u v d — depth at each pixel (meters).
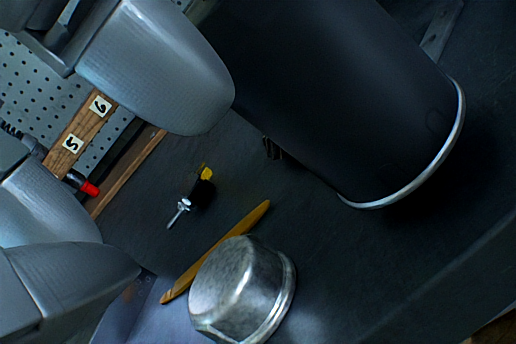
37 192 0.128
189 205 0.455
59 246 0.084
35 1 0.095
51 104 0.909
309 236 0.293
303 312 0.257
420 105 0.203
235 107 0.212
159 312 0.399
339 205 0.287
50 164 0.759
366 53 0.191
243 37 0.180
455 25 0.293
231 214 0.397
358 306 0.228
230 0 0.173
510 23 0.250
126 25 0.100
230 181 0.437
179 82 0.106
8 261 0.071
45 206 0.128
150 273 0.442
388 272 0.225
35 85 0.888
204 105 0.110
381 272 0.228
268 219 0.344
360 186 0.222
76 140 0.742
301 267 0.281
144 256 0.506
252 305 0.261
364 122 0.199
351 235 0.262
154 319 0.399
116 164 0.858
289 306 0.267
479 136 0.226
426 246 0.215
